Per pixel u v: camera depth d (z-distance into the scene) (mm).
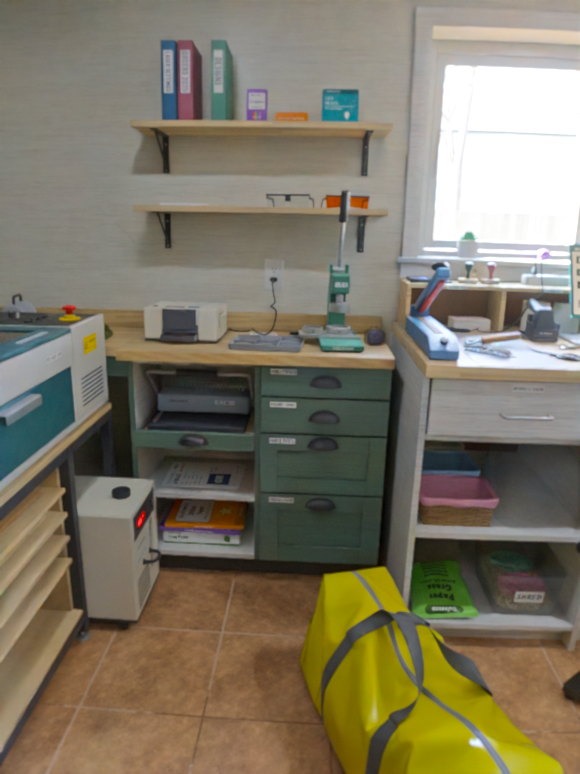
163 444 1909
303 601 1957
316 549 2000
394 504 1937
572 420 1510
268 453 1912
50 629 1615
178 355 1806
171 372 1923
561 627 1704
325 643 1406
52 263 2190
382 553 2186
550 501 1837
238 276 2166
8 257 2192
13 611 1308
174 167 2072
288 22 1923
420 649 1220
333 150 2028
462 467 1982
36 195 2123
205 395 2043
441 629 1787
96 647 1710
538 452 2040
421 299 1773
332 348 1824
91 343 1714
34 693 1395
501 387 1496
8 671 1450
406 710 1140
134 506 1732
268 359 1795
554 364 1508
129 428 2356
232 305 2197
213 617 1864
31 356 1343
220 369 2218
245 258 2147
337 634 1395
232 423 1969
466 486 1797
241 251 2141
